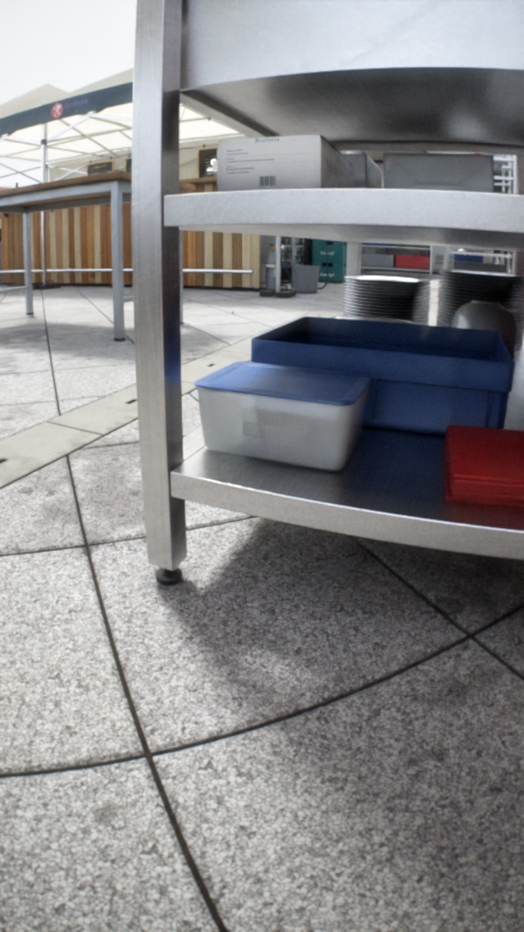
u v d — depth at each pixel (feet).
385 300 4.166
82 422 4.194
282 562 2.283
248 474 1.929
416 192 1.366
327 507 1.690
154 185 1.726
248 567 2.248
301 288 15.710
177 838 0.933
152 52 1.621
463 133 2.382
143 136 1.706
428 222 1.370
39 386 5.287
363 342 3.279
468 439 1.932
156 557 2.078
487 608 1.806
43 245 18.343
